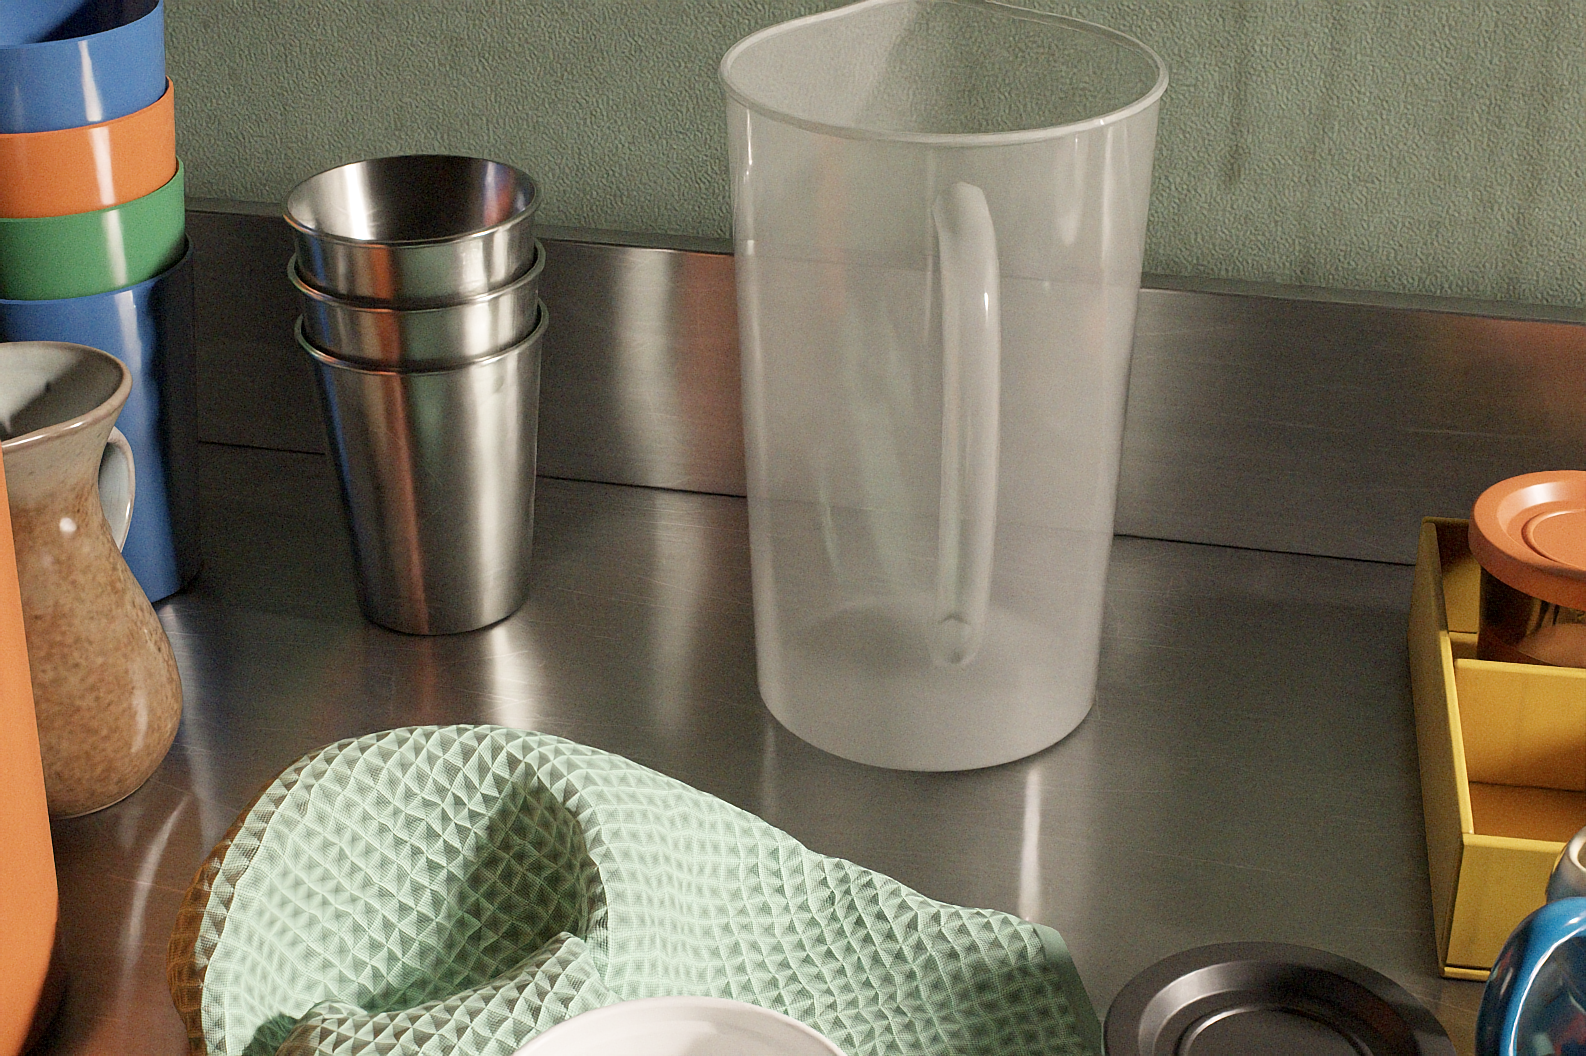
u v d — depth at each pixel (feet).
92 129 2.259
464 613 2.458
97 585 2.121
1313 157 2.472
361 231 2.452
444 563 2.420
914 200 2.592
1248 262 2.538
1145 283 2.521
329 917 1.914
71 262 2.306
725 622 2.494
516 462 2.414
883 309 2.593
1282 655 2.429
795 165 2.604
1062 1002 1.917
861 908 1.996
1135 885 2.089
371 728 2.318
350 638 2.469
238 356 2.805
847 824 2.173
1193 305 2.511
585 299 2.669
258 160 2.750
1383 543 2.584
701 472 2.735
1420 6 2.378
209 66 2.710
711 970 1.941
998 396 2.609
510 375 2.353
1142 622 2.489
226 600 2.540
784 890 2.016
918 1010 1.920
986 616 2.502
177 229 2.395
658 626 2.487
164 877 2.106
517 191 2.410
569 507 2.723
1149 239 2.552
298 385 2.805
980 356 2.592
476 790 1.950
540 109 2.642
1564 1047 1.681
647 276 2.639
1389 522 2.572
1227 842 2.145
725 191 2.637
